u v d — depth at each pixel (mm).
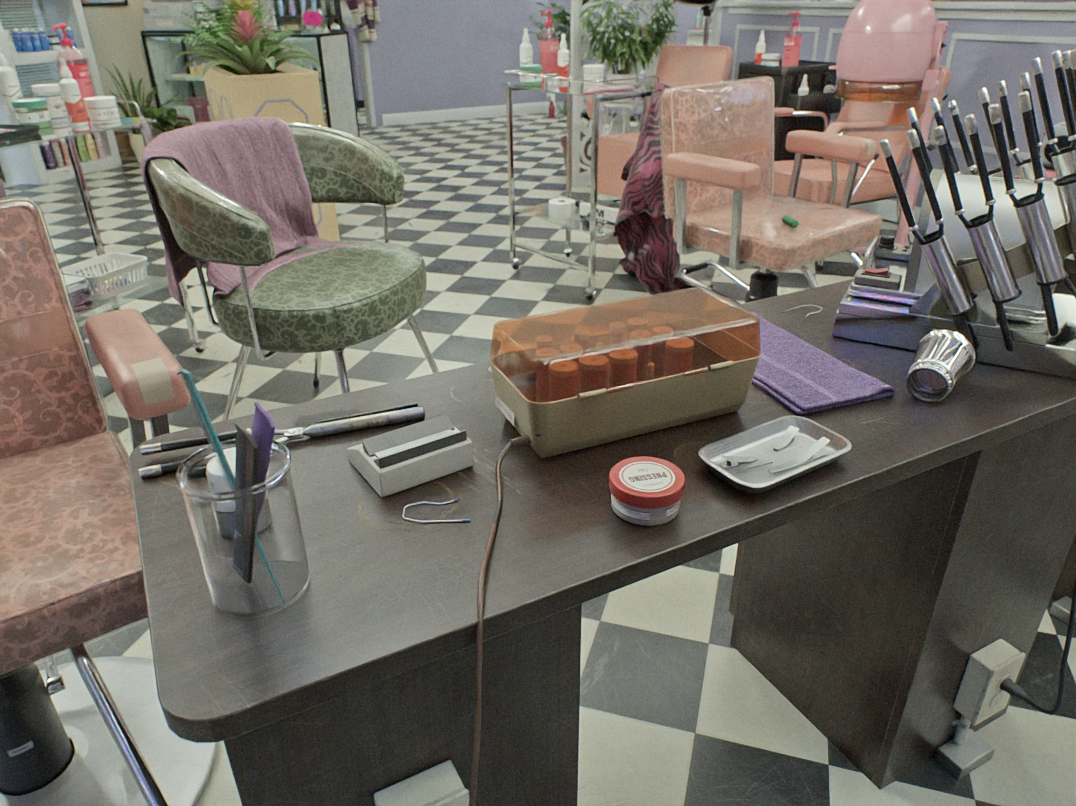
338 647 639
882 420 963
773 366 1079
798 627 1435
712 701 1514
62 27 2508
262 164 2257
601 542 756
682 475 789
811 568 1367
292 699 603
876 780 1343
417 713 725
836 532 1292
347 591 698
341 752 700
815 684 1429
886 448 904
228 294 2014
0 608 990
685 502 813
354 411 999
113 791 1321
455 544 756
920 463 894
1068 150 1124
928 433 933
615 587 730
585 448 912
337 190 2379
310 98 3829
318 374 2695
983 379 1060
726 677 1566
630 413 899
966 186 1096
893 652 1241
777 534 1428
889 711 1278
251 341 1995
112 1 6214
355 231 4545
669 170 2504
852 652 1324
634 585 1812
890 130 3618
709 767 1385
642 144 3246
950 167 978
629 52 4867
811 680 1437
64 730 1349
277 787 681
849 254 2632
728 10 5396
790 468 863
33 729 1265
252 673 615
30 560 1059
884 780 1332
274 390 2728
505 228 4564
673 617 1718
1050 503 1186
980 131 4033
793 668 1476
